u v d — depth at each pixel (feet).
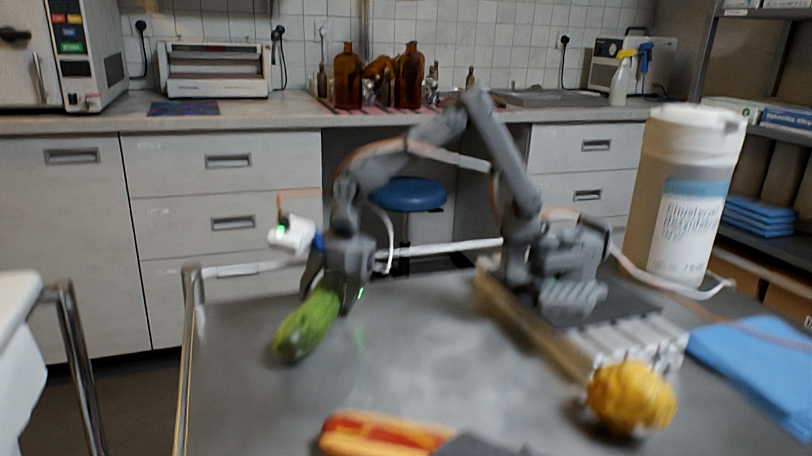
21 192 4.939
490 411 1.605
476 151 7.969
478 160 7.930
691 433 1.549
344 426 1.383
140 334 5.802
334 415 1.443
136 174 5.209
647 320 1.902
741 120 2.094
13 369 1.618
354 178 1.794
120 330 5.713
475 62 8.183
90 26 4.778
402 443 1.341
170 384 5.874
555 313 1.873
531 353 1.899
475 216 8.182
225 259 5.814
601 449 1.476
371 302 2.200
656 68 8.009
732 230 6.312
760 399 1.685
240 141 5.420
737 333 2.000
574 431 1.538
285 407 1.587
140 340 5.826
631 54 6.884
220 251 5.763
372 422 1.422
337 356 1.837
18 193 4.934
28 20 4.498
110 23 5.731
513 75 8.471
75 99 4.796
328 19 7.261
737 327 2.027
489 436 1.507
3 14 4.429
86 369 2.091
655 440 1.517
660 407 1.395
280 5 7.004
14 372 1.620
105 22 5.467
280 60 7.248
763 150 6.793
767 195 6.715
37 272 5.232
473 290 2.335
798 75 6.797
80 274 5.372
